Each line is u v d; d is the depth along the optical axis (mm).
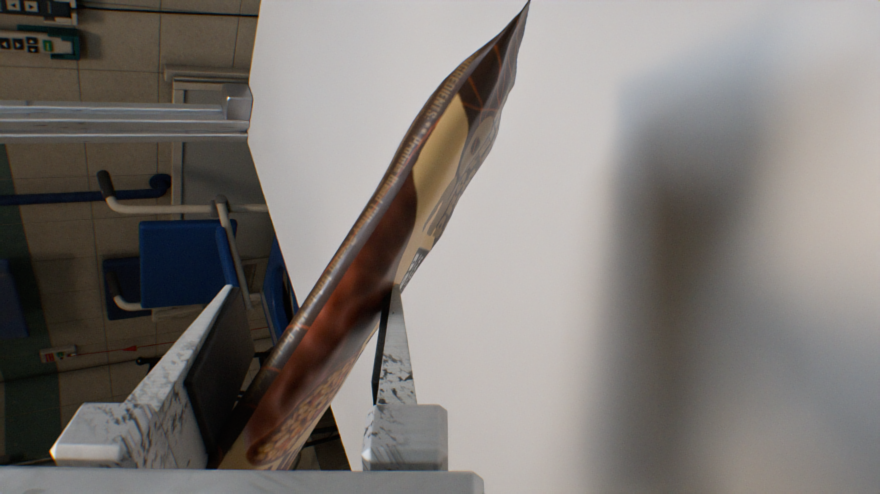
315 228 468
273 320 1867
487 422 277
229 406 130
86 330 2374
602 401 211
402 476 80
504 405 264
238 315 137
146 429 95
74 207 1867
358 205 389
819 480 146
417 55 304
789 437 152
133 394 105
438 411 96
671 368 183
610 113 196
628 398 200
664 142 178
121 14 1458
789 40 143
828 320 141
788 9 143
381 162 353
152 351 2685
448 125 122
